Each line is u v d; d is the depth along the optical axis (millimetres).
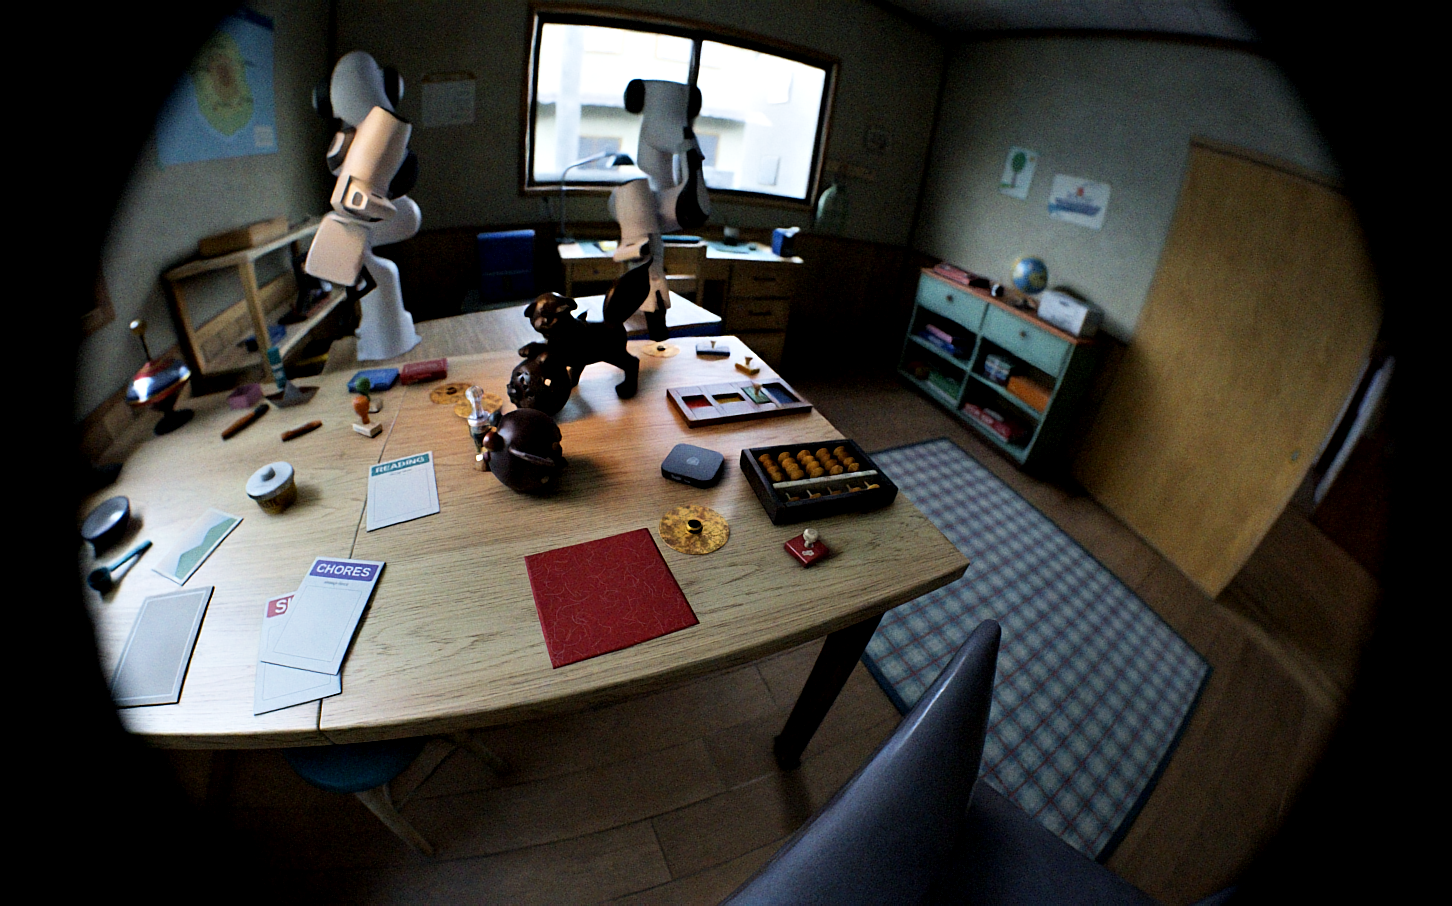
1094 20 1415
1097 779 902
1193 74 1163
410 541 481
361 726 291
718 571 528
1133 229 1738
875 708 1133
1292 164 893
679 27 1921
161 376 477
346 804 658
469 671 368
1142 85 1421
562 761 908
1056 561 1703
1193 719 1021
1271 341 1194
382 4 1217
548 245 2289
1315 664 1114
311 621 351
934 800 353
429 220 1932
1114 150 1696
